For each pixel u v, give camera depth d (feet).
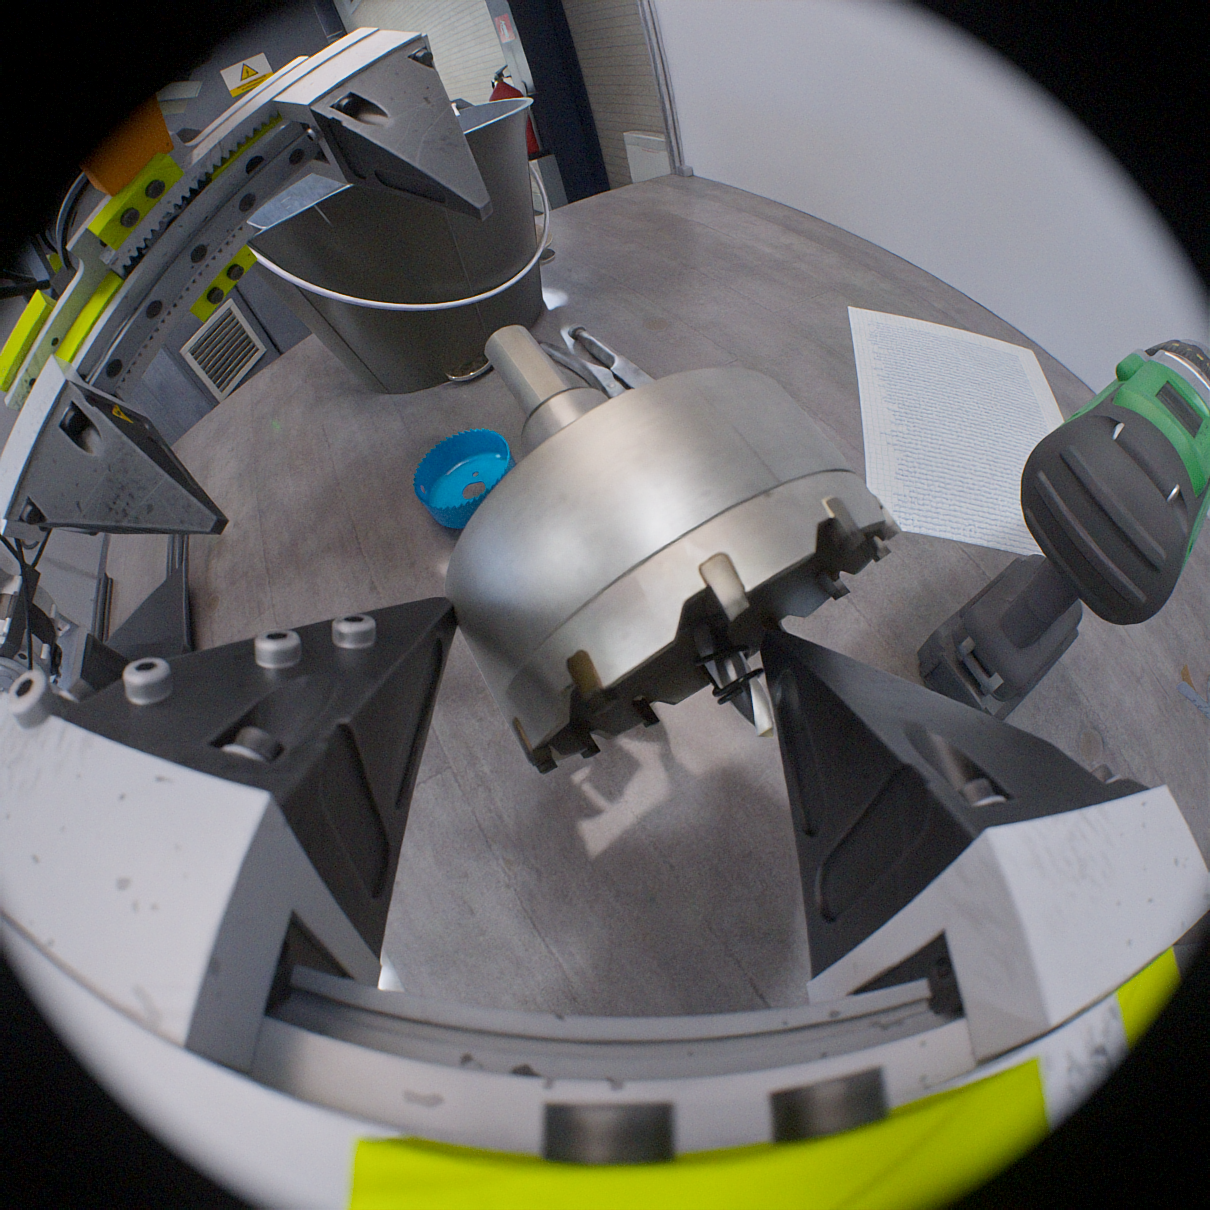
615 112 5.083
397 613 0.271
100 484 0.277
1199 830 0.541
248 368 3.589
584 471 0.229
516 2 3.508
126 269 0.286
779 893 0.799
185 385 3.142
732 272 1.628
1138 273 0.677
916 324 1.363
